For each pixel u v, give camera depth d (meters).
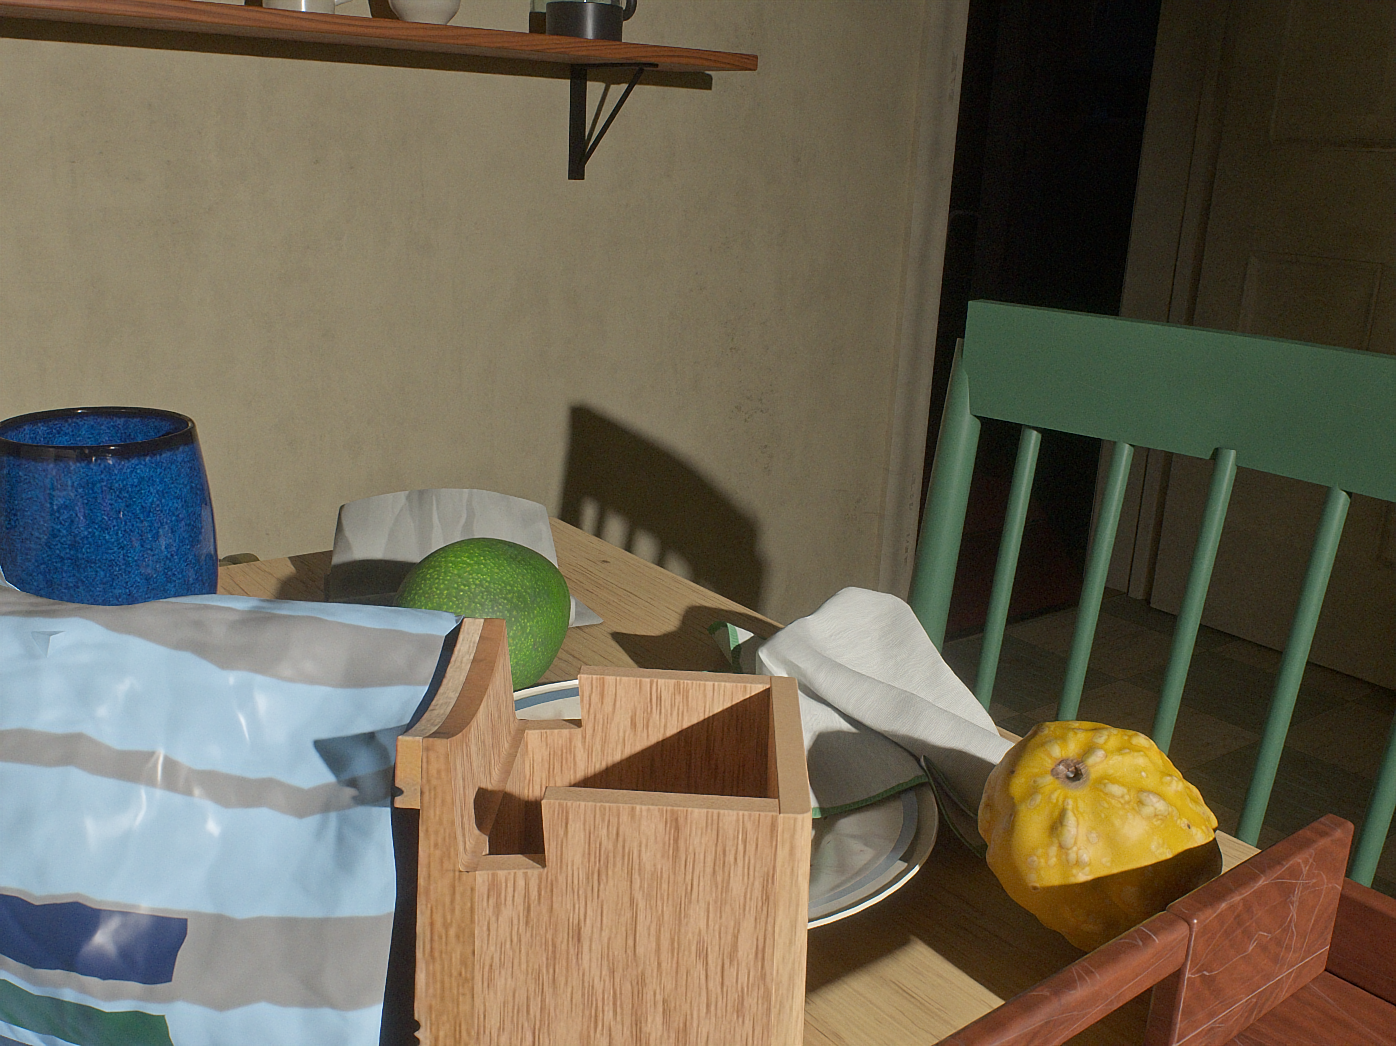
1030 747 0.396
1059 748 0.391
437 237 1.725
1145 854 0.376
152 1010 0.243
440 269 1.739
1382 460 0.727
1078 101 5.224
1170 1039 0.338
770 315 2.103
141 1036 0.245
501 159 1.752
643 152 1.883
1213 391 0.797
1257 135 2.633
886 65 2.119
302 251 1.622
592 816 0.254
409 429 1.769
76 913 0.246
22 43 1.387
